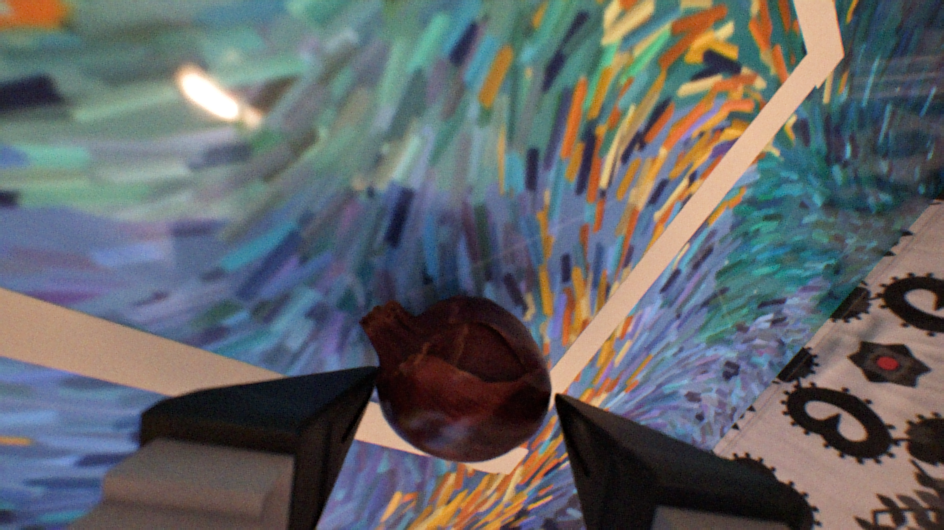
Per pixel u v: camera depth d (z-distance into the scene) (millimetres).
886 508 205
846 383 241
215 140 83
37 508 100
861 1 148
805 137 169
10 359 84
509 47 100
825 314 260
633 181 138
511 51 101
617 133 126
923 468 202
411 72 93
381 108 94
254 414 57
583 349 166
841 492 220
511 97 106
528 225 127
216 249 92
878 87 176
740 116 147
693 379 221
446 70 96
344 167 96
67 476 100
